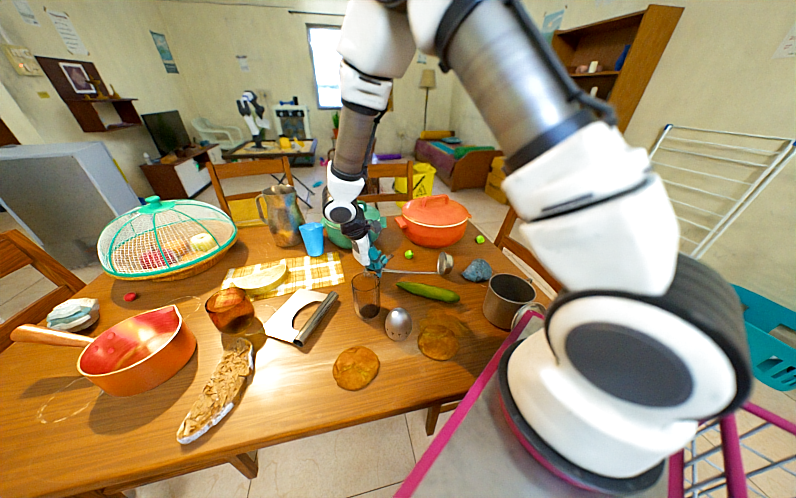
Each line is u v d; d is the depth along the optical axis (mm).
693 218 1633
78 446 371
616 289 188
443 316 592
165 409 415
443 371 477
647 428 201
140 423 397
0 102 1727
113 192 1867
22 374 462
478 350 516
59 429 389
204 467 778
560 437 244
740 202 1391
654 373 175
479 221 2676
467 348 520
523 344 329
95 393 435
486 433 301
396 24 273
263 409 417
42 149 1636
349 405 423
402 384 455
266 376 464
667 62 1676
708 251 1581
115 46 2615
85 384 448
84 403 421
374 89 330
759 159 1350
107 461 356
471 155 3187
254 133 2495
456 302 632
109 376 391
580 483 241
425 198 822
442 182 3798
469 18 208
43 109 1906
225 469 913
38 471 346
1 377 457
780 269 1322
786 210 1285
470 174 3332
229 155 2284
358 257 631
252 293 633
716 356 155
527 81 198
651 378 177
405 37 291
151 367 421
